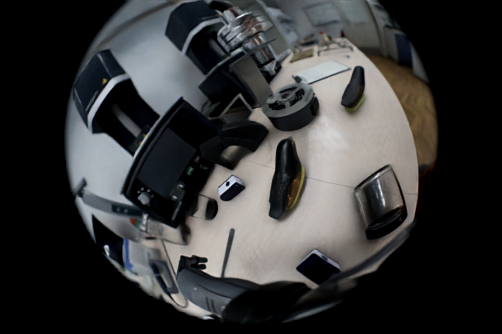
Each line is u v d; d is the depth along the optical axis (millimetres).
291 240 112
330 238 84
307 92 210
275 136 273
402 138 69
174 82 584
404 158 56
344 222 87
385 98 120
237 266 109
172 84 578
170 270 117
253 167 251
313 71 361
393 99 101
